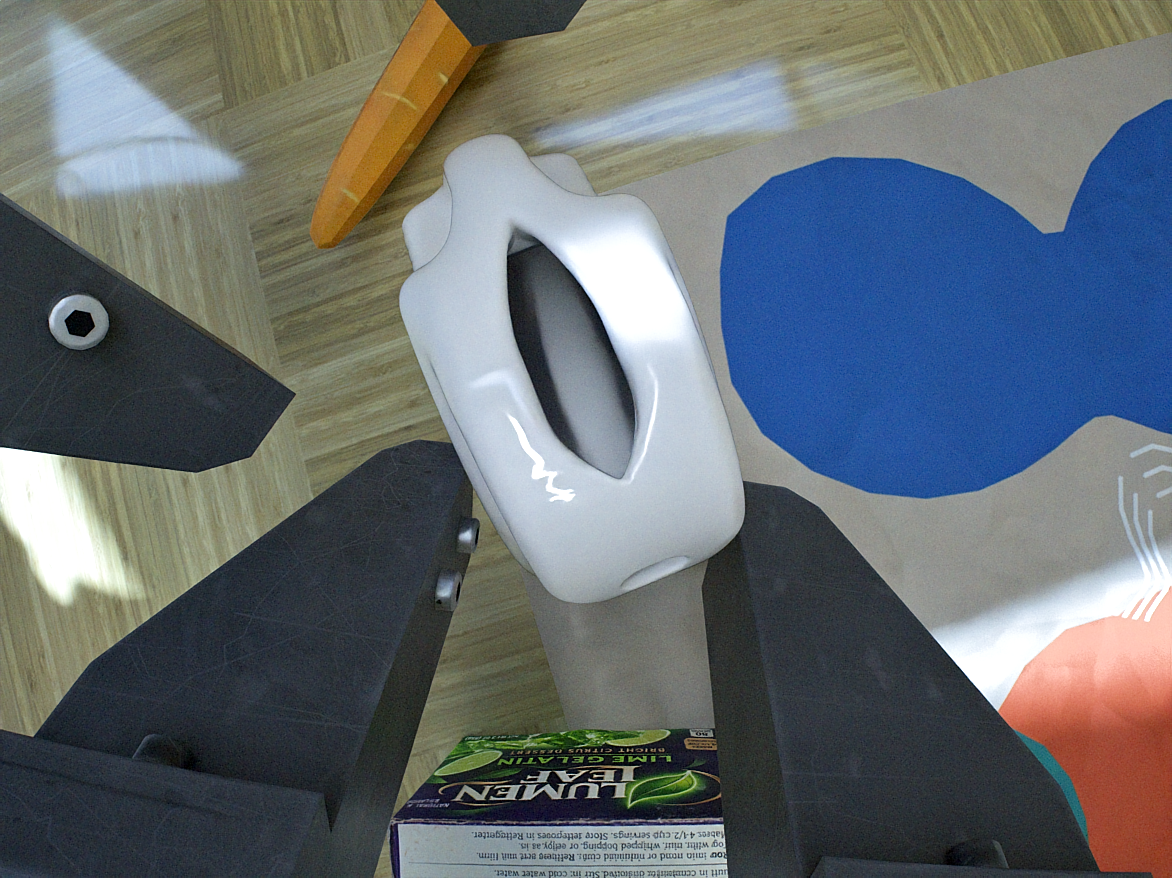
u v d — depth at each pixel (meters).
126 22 0.280
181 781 0.060
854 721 0.082
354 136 0.234
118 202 0.270
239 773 0.068
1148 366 0.229
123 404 0.080
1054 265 0.236
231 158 0.267
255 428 0.091
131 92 0.275
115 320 0.076
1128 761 0.216
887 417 0.235
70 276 0.072
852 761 0.077
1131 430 0.227
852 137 0.247
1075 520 0.226
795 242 0.244
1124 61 0.241
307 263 0.259
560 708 0.235
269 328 0.258
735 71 0.253
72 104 0.278
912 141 0.245
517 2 0.102
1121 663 0.220
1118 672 0.219
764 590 0.101
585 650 0.236
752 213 0.247
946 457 0.232
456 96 0.262
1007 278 0.237
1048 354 0.233
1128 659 0.220
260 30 0.273
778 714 0.082
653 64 0.256
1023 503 0.228
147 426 0.082
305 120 0.266
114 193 0.271
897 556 0.230
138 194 0.269
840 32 0.252
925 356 0.236
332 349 0.255
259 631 0.084
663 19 0.258
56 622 0.253
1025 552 0.227
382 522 0.105
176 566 0.251
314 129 0.265
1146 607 0.221
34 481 0.260
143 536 0.254
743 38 0.255
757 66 0.253
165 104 0.273
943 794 0.074
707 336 0.243
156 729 0.071
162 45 0.277
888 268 0.241
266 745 0.071
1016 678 0.222
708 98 0.253
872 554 0.231
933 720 0.083
